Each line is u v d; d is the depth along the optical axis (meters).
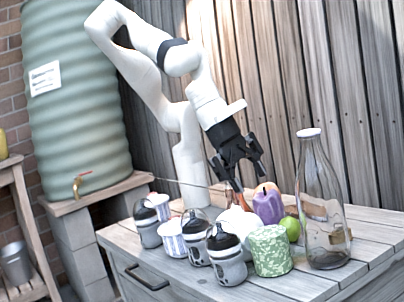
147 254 1.053
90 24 0.928
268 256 0.872
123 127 1.948
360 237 1.041
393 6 1.116
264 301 0.800
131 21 0.950
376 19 1.157
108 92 1.811
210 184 1.876
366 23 1.178
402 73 1.164
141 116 2.140
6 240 1.795
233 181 1.001
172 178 2.088
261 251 0.869
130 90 2.153
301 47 1.347
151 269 0.993
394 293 1.026
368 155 1.312
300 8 1.295
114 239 1.177
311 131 0.845
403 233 1.036
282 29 1.365
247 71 1.519
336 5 1.216
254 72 1.500
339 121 1.350
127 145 1.983
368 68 1.219
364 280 0.910
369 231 1.069
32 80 1.534
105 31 0.959
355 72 1.250
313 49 1.313
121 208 1.973
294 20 1.325
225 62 1.583
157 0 1.776
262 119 1.543
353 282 0.885
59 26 1.515
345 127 1.330
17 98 1.798
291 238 1.026
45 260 1.644
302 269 0.913
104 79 1.774
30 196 1.928
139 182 1.944
